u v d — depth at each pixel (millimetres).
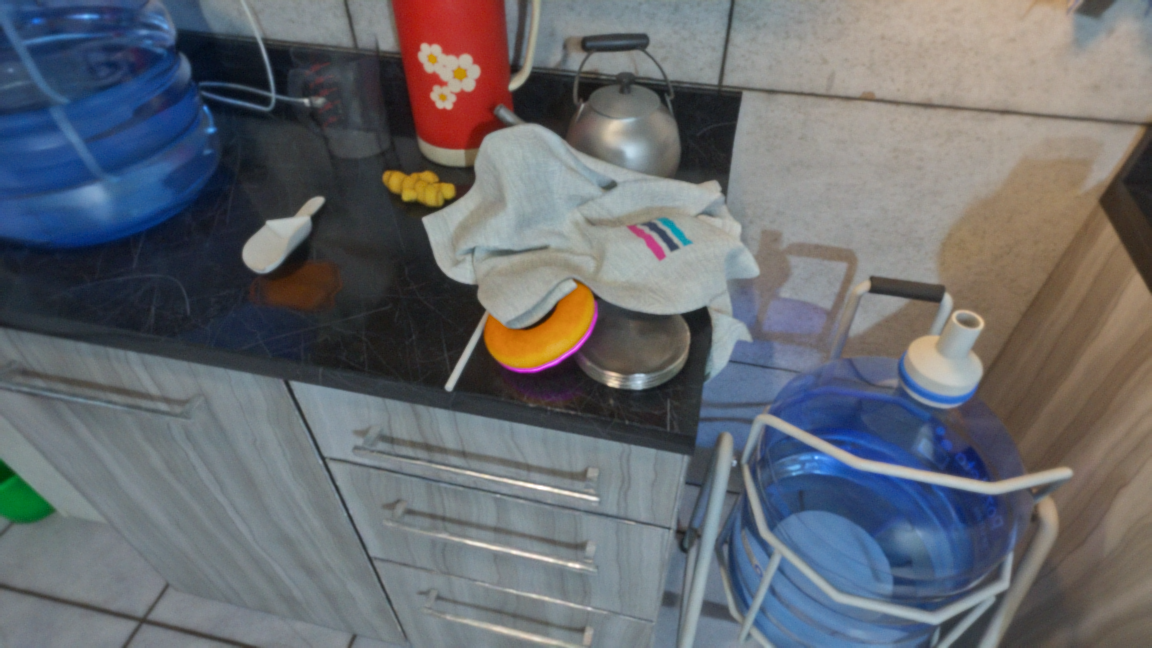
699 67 843
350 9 897
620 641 925
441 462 647
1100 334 797
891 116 832
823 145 876
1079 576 767
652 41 834
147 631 1265
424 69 752
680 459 603
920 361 630
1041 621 826
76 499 1311
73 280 684
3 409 853
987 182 862
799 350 1133
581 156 717
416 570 917
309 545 941
